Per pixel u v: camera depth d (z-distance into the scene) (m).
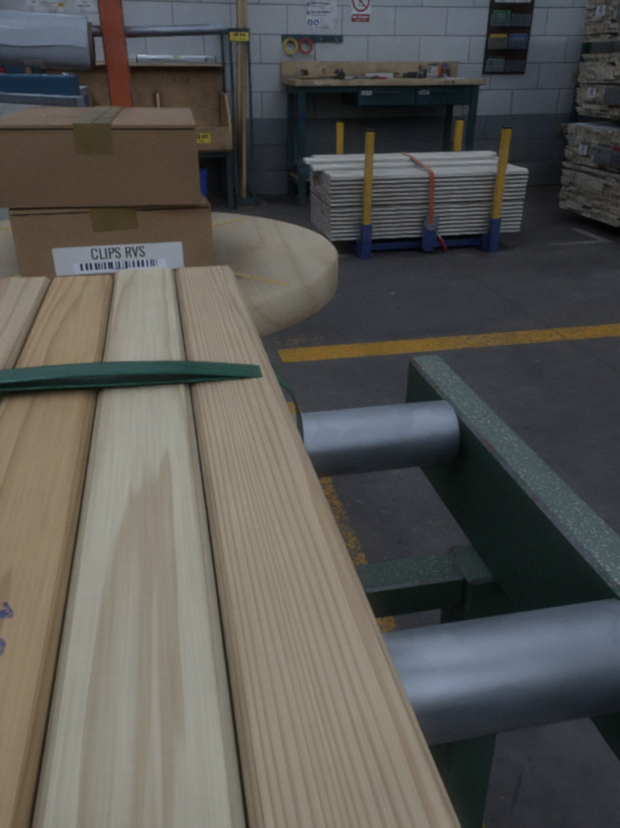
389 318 3.148
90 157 0.750
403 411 0.518
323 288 0.857
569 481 1.925
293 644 0.192
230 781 0.157
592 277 3.748
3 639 0.193
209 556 0.229
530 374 2.585
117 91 1.580
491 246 4.222
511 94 6.113
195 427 0.331
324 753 0.162
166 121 0.779
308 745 0.164
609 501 1.839
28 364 0.367
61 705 0.174
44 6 5.141
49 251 0.783
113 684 0.179
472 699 0.300
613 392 2.446
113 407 0.322
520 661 0.308
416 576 0.504
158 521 0.242
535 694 0.305
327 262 0.902
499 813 1.080
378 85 5.266
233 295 0.478
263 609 0.204
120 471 0.272
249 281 0.822
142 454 0.284
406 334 2.961
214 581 0.219
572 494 0.433
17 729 0.168
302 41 5.533
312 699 0.175
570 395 2.423
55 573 0.218
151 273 0.526
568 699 0.309
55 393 0.336
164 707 0.173
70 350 0.385
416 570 0.510
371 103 5.348
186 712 0.172
